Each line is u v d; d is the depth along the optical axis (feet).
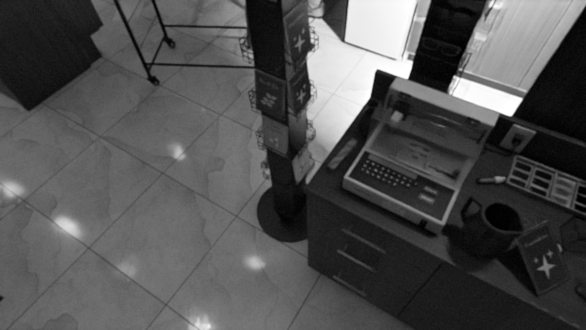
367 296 5.840
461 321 4.615
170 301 6.436
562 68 3.580
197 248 6.984
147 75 9.866
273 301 6.378
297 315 6.233
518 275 3.565
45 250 7.066
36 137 8.720
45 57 8.986
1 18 7.891
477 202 3.411
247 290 6.500
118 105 9.250
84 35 9.576
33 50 8.690
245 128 8.680
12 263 6.939
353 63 9.884
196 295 6.480
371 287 5.465
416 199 3.803
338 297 6.381
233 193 7.659
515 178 4.173
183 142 8.493
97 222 7.373
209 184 7.807
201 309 6.341
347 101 9.080
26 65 8.700
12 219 7.477
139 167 8.122
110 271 6.784
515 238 3.437
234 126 8.727
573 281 3.519
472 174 4.241
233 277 6.642
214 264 6.793
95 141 8.593
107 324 6.255
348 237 4.657
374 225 3.932
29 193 7.823
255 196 7.600
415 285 4.595
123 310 6.377
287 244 6.971
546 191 4.065
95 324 6.262
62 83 9.623
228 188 7.734
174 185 7.821
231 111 9.011
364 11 9.216
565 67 3.559
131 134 8.683
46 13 8.590
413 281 4.544
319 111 8.920
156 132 8.695
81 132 8.768
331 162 4.281
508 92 8.995
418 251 3.819
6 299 6.558
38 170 8.163
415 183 3.901
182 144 8.460
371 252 4.605
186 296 6.476
